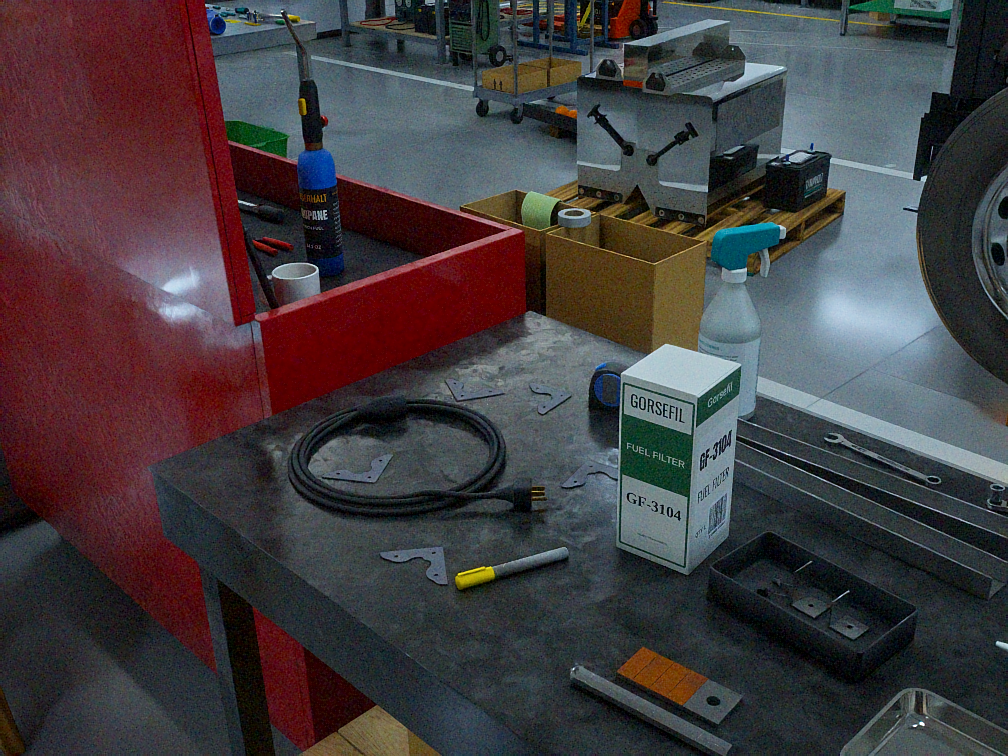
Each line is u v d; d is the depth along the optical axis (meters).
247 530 1.410
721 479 1.308
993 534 1.316
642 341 2.051
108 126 1.771
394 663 1.226
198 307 1.771
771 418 1.641
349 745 1.934
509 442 1.596
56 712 2.510
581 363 1.824
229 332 1.817
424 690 1.196
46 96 1.905
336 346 1.853
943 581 1.283
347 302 1.840
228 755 2.380
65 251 2.214
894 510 1.401
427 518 1.425
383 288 1.886
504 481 1.501
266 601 1.422
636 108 5.123
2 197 2.245
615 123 5.221
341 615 1.281
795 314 4.426
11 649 2.708
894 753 1.036
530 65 7.559
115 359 2.210
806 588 1.251
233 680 1.702
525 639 1.209
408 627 1.231
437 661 1.180
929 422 3.614
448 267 1.978
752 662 1.167
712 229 5.000
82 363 2.350
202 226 1.661
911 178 6.047
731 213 5.302
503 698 1.128
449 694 1.160
